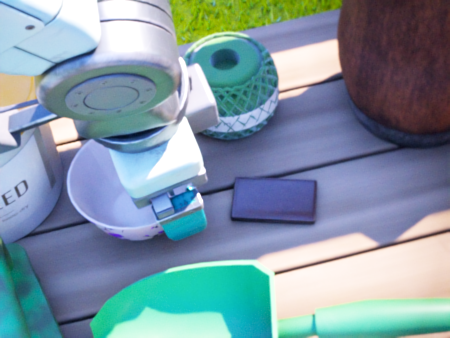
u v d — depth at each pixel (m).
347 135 0.666
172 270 0.569
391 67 0.579
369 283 0.586
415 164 0.638
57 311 0.620
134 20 0.380
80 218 0.667
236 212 0.636
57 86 0.385
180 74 0.397
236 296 0.575
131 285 0.577
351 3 0.586
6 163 0.594
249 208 0.635
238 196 0.644
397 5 0.540
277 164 0.662
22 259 0.609
